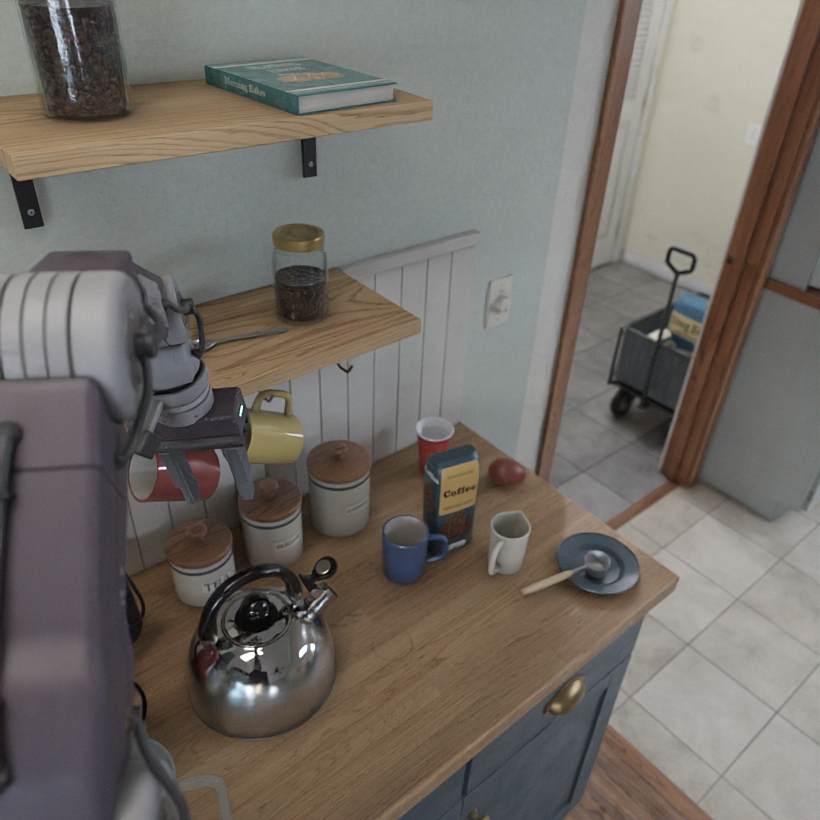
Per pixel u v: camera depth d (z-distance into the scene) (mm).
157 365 678
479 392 1703
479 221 1429
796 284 2436
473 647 1178
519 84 1327
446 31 1169
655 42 4088
